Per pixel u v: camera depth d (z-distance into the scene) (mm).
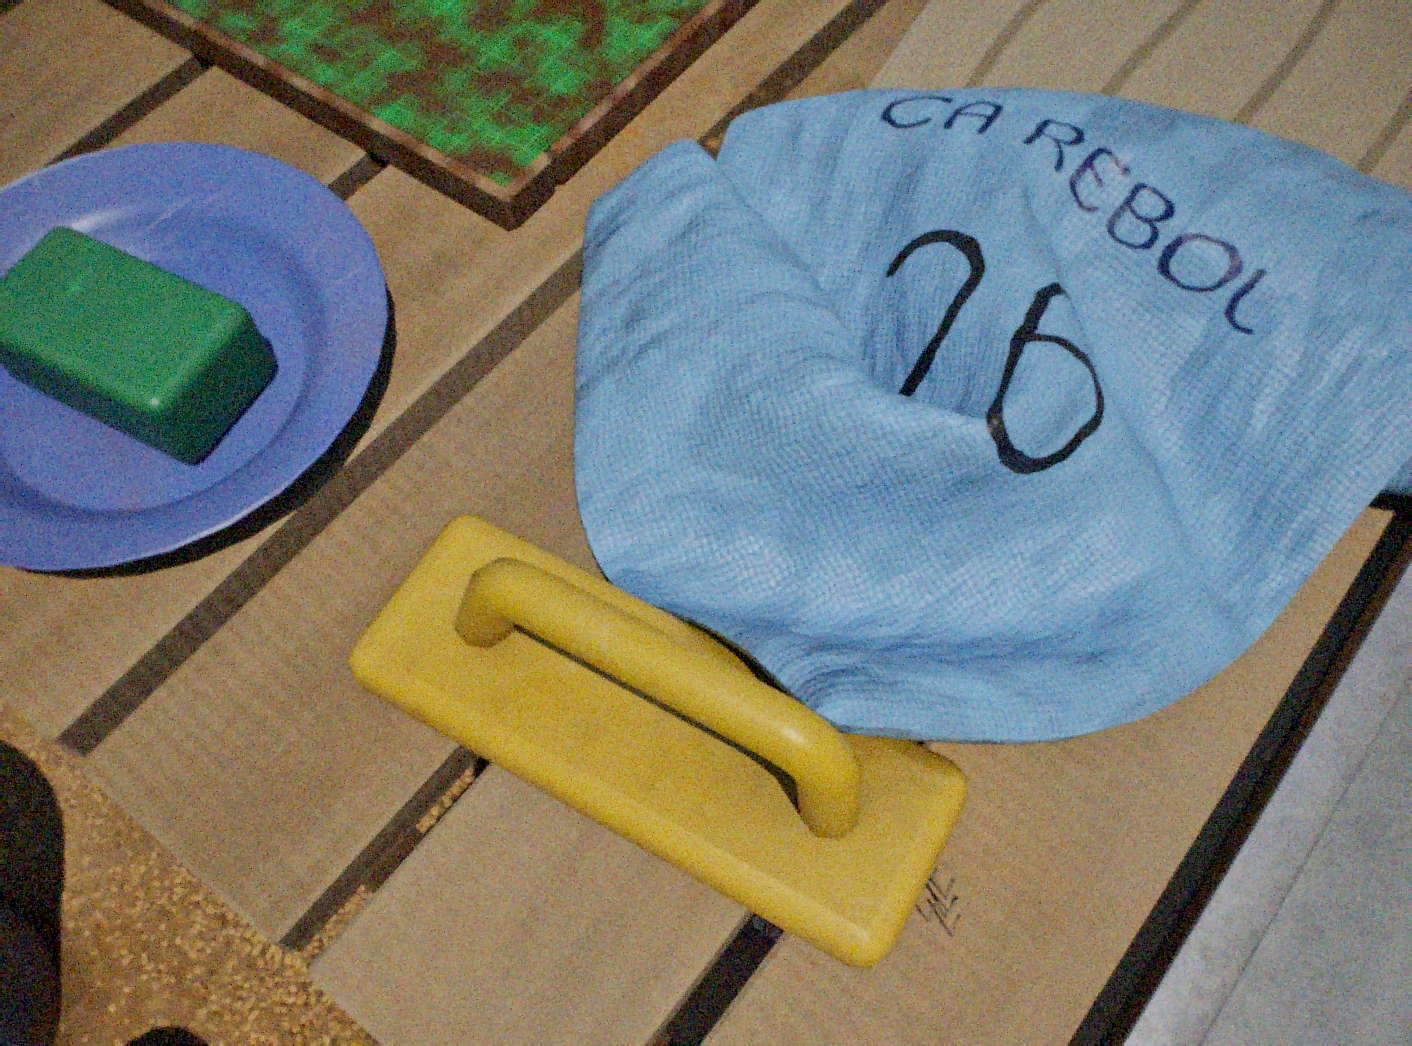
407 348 406
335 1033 1075
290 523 382
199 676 355
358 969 318
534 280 419
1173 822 333
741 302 355
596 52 442
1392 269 358
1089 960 317
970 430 322
